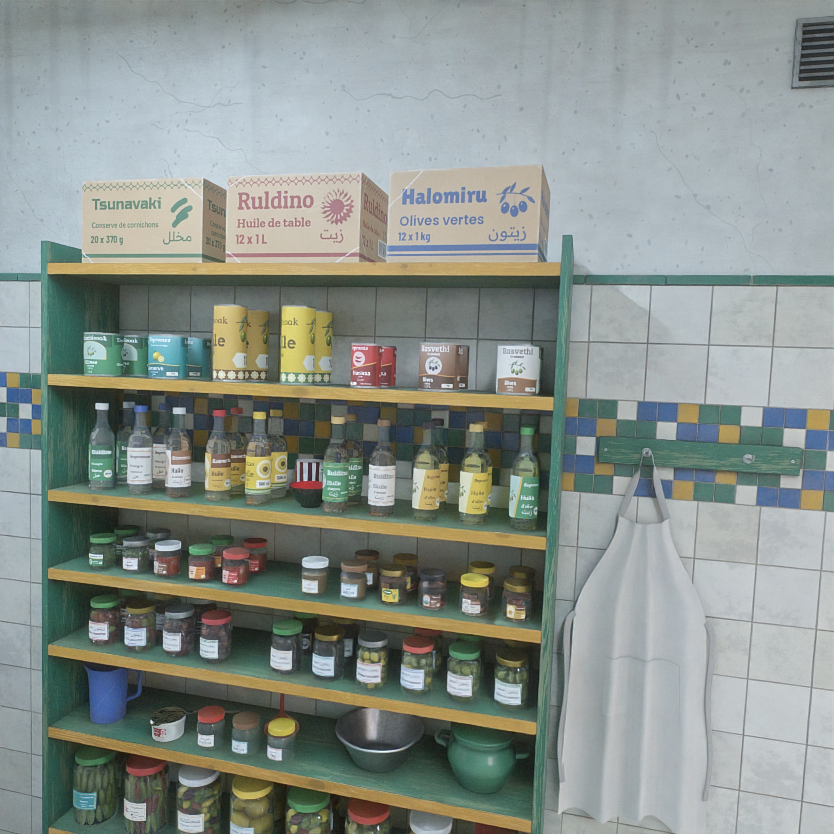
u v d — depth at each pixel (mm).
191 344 1883
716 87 1657
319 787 1704
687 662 1696
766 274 1656
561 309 1488
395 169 1865
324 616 1993
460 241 1558
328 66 1893
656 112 1694
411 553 1916
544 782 1689
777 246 1646
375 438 1921
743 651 1716
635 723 1744
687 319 1701
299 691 1702
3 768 2321
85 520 2000
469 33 1794
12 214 2180
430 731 1934
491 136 1796
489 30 1781
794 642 1687
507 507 1841
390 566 1693
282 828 1954
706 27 1655
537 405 1514
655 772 1754
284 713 1929
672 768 1726
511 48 1770
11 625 2275
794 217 1633
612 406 1758
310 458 1973
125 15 2037
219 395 2032
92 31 2068
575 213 1756
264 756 1796
